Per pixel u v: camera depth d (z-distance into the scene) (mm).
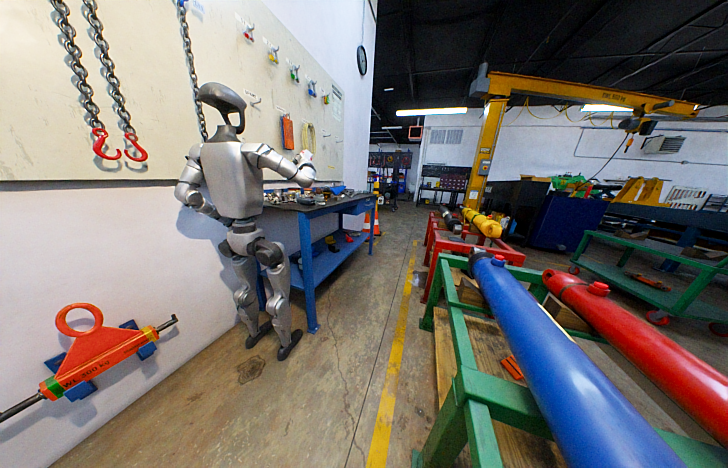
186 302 790
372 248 2250
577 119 5705
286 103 1111
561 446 201
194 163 591
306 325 1107
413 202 8463
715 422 217
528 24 2989
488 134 3169
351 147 2270
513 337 343
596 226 2345
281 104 1076
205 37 654
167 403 654
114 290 566
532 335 312
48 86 375
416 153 14371
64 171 421
